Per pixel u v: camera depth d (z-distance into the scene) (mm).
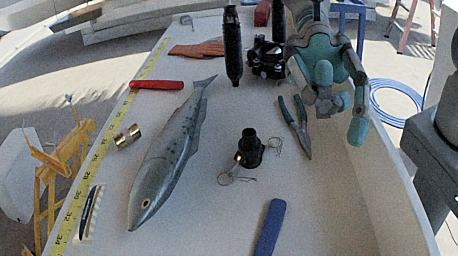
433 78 1380
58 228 384
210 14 1253
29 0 3233
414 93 2249
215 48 880
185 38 1038
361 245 328
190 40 1012
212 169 481
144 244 368
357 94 308
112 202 434
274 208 389
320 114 371
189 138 481
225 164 488
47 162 1189
